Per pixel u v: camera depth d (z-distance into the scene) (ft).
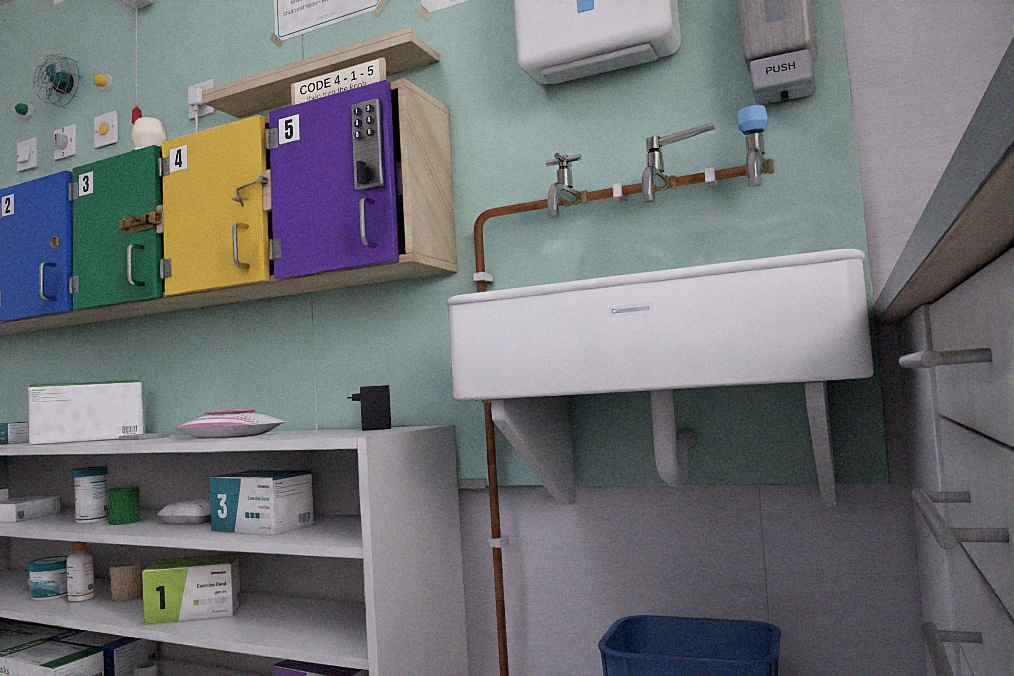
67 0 6.711
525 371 3.476
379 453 4.005
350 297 5.196
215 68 5.855
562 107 4.585
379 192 4.385
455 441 4.797
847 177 3.883
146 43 6.217
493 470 4.544
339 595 5.049
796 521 4.005
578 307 3.380
